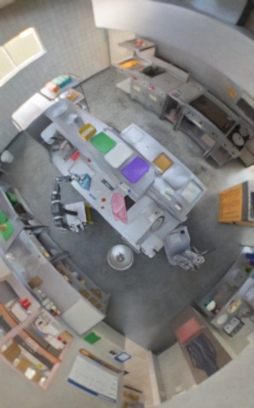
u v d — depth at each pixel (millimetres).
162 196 1751
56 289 1850
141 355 2558
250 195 2054
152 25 835
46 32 1121
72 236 2806
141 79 2185
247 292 1797
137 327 2639
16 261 1880
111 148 1132
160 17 667
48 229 2817
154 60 2048
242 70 771
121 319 2659
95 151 1218
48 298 1836
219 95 1985
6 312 1131
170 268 2750
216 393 293
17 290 1675
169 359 2140
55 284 1857
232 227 2806
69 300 1838
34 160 2945
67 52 1922
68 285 1857
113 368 1437
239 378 294
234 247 2770
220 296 2383
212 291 2466
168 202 1746
